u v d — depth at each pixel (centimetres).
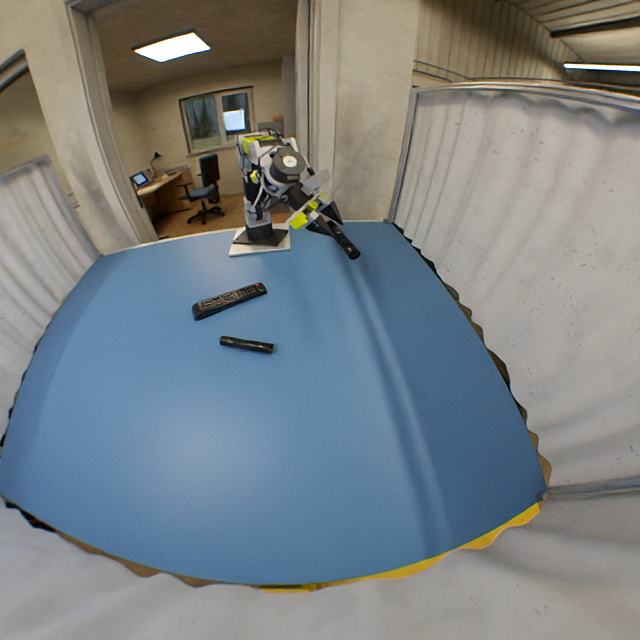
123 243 88.3
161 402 37.4
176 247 78.8
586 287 23.2
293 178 33.3
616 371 16.5
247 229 73.2
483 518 21.9
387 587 13.6
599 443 16.2
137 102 167.9
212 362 45.0
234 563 17.7
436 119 47.0
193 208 319.2
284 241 77.3
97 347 44.8
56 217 48.7
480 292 52.3
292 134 147.5
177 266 69.4
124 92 132.4
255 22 64.4
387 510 25.9
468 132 38.4
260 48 121.1
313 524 24.4
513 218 35.8
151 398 37.7
